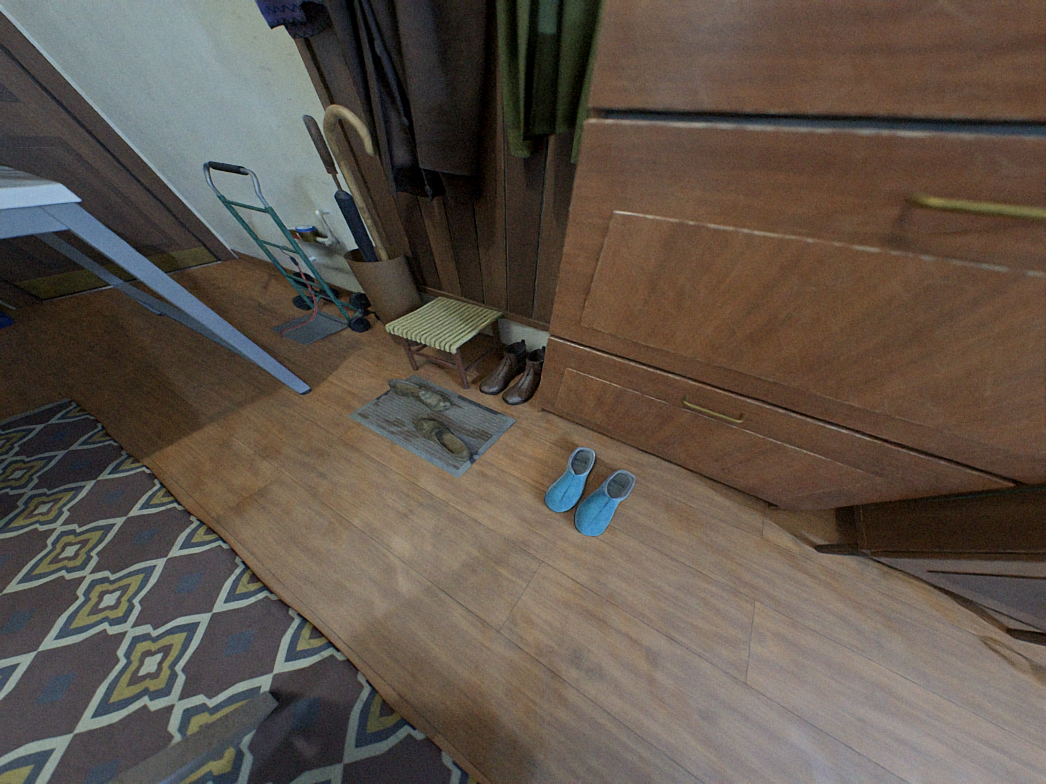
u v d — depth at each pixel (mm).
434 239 938
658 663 572
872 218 277
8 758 465
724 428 609
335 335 1368
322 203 1090
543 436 972
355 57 496
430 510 779
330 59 647
